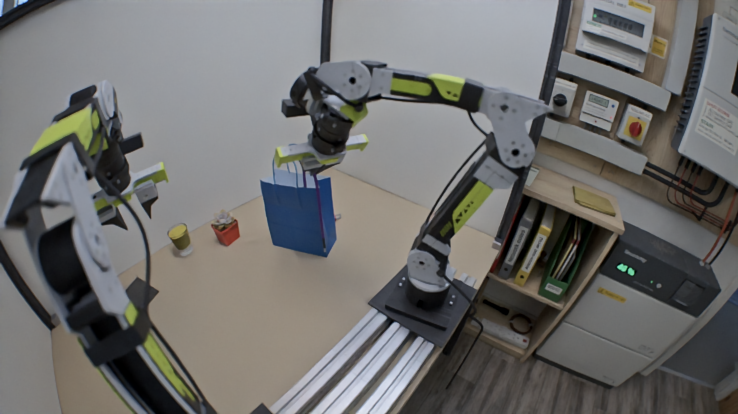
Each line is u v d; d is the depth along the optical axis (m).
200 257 0.630
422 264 0.497
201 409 0.181
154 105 0.472
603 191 0.936
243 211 0.838
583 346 1.037
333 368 0.427
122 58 0.332
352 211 0.915
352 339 0.489
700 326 0.792
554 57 0.529
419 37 0.707
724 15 0.330
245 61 0.662
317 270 0.673
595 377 1.063
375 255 0.749
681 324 0.706
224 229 0.671
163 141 0.536
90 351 0.095
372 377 0.425
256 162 0.862
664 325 0.759
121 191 0.260
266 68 0.738
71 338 0.260
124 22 0.287
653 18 0.491
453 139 0.807
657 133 0.707
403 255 0.763
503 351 1.288
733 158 0.444
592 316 0.954
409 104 0.833
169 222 0.627
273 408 0.339
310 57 0.865
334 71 0.337
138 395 0.132
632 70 0.652
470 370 1.192
